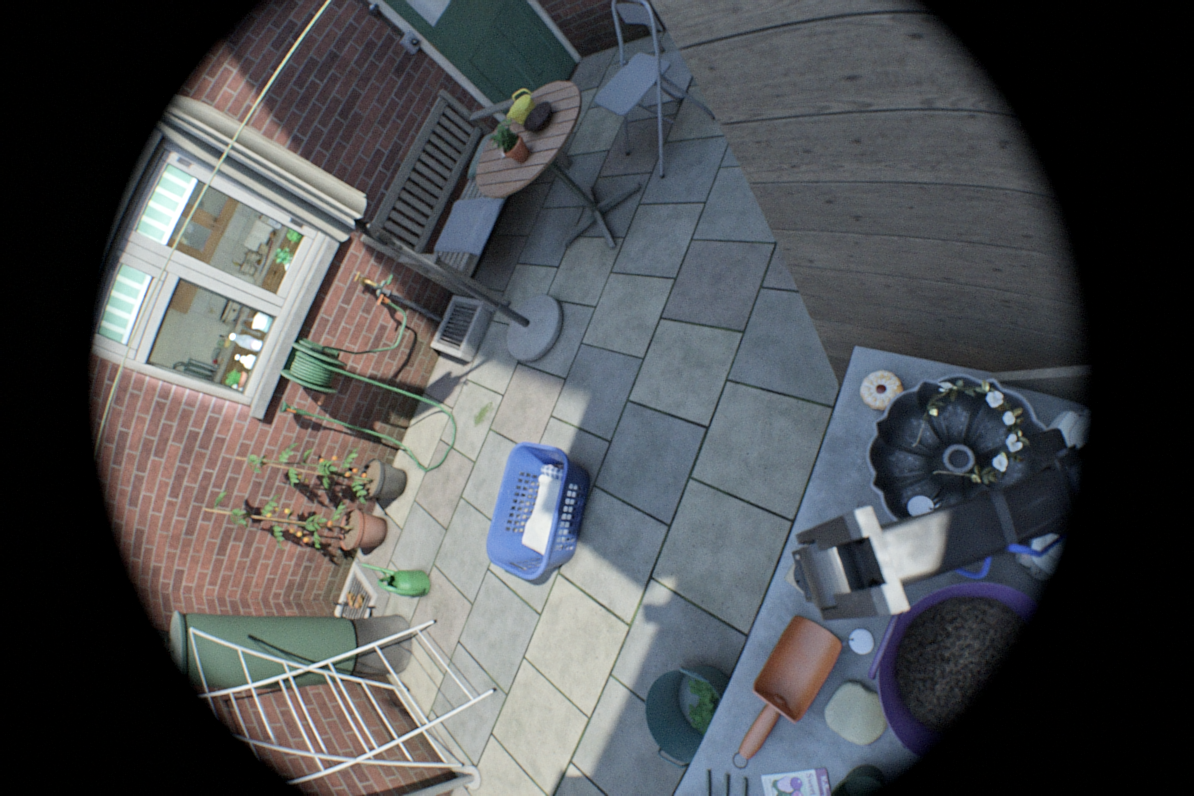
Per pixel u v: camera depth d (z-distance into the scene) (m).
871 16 0.327
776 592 0.755
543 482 2.172
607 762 1.632
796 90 0.448
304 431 2.724
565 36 3.401
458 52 2.837
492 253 3.342
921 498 0.647
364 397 2.975
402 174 2.745
